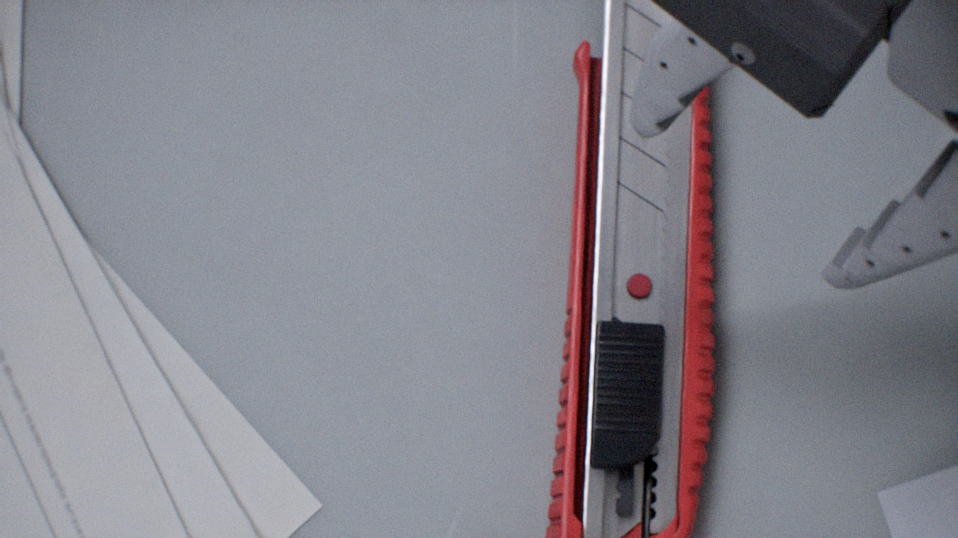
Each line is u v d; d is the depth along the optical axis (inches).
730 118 18.91
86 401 18.25
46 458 18.17
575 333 18.22
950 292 18.72
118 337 18.38
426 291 18.62
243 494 18.31
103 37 18.89
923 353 18.64
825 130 18.91
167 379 18.44
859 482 18.46
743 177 18.83
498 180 18.78
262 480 18.34
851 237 16.18
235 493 18.31
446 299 18.61
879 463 18.49
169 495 18.20
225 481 18.33
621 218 18.55
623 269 18.49
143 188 18.70
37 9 18.92
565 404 18.34
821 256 18.74
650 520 18.10
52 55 18.86
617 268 18.49
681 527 18.00
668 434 18.20
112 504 18.13
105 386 18.27
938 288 18.73
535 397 18.51
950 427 18.55
